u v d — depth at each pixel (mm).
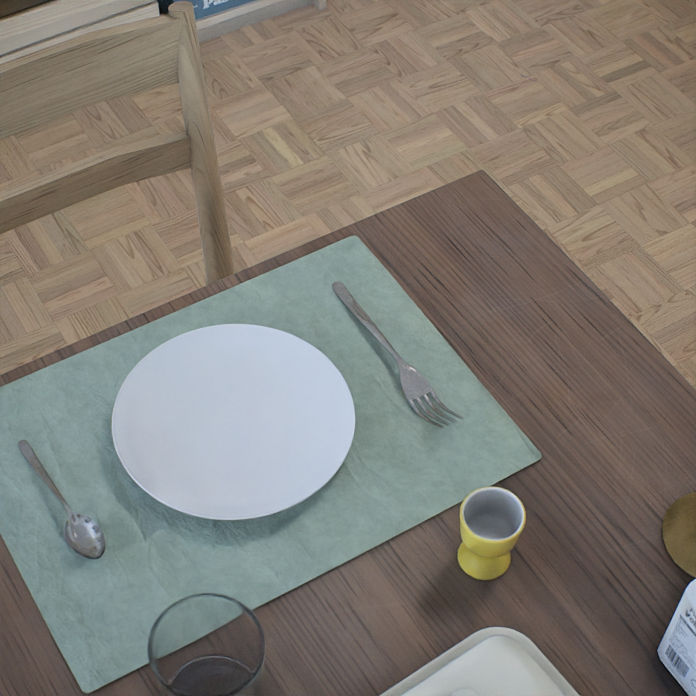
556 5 2751
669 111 2538
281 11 2699
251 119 2490
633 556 1028
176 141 1413
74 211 2324
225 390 1113
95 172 1395
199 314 1175
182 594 996
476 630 985
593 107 2538
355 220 2322
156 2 2492
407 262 1224
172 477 1052
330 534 1033
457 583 1010
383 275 1209
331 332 1164
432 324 1175
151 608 988
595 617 993
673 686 956
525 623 989
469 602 1000
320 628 983
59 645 967
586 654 973
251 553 1021
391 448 1087
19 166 2397
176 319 1170
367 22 2693
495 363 1150
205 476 1057
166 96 2529
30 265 2239
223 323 1168
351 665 964
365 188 2375
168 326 1165
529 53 2641
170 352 1124
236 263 2251
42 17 2366
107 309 2179
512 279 1213
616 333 1175
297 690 951
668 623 990
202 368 1125
